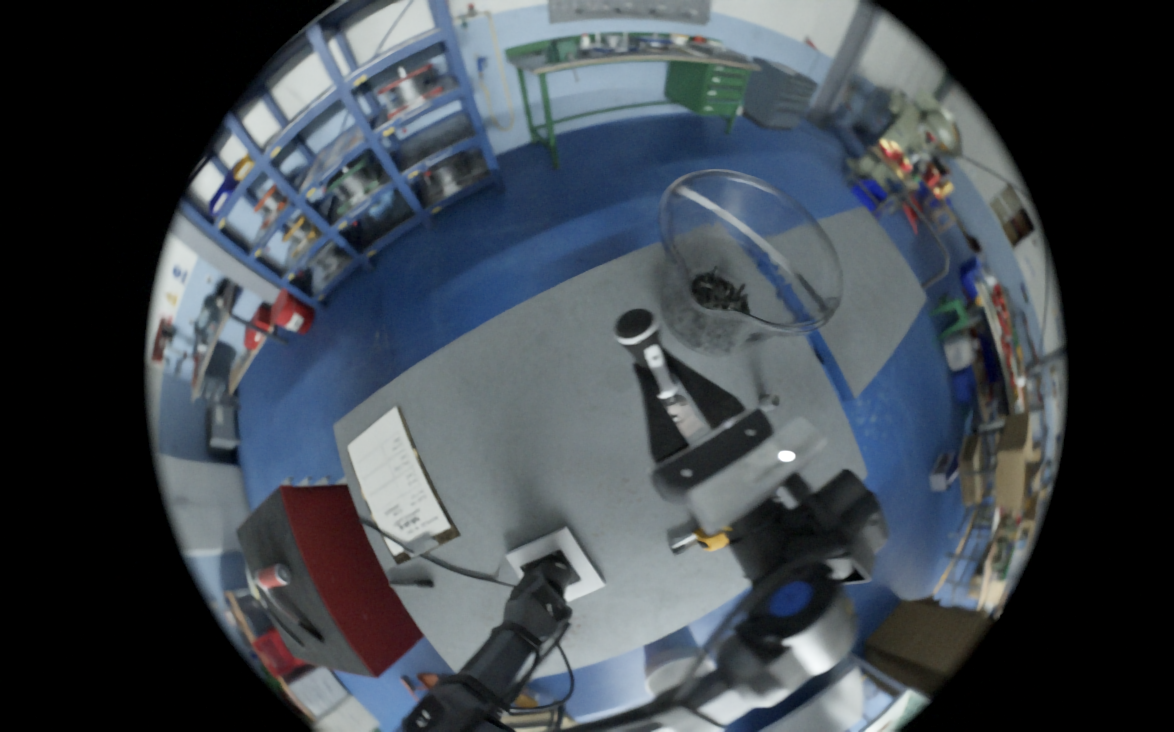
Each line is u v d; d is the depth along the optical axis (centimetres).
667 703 6.6
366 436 51.7
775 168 185.7
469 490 50.2
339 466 123.2
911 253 174.0
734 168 181.0
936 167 184.1
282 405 131.0
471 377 55.8
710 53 105.8
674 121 199.4
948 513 106.3
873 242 69.0
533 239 158.3
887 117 214.9
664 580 46.1
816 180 186.8
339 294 153.2
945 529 102.4
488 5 51.9
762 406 53.2
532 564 45.1
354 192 105.0
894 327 60.2
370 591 43.9
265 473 114.9
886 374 139.2
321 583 30.5
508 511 49.5
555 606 31.8
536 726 68.3
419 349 141.5
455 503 49.5
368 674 22.4
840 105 204.6
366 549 53.0
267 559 26.6
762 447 14.8
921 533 106.6
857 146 233.8
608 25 95.8
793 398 54.9
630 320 22.0
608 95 167.4
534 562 45.2
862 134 261.6
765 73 142.9
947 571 86.3
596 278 61.2
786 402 54.7
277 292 116.8
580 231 159.5
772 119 189.0
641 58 100.4
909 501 115.5
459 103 120.9
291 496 36.2
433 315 146.5
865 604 97.7
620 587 45.8
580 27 93.2
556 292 60.3
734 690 6.5
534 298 60.0
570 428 53.5
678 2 74.3
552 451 52.4
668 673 84.0
